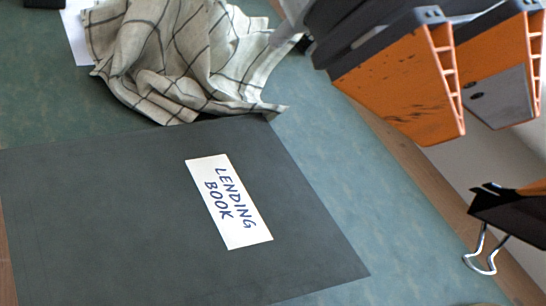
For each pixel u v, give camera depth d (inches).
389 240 7.77
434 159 9.48
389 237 7.81
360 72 4.64
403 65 4.19
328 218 6.69
